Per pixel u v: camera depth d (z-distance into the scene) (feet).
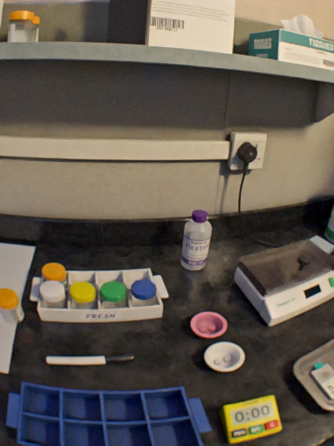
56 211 1.930
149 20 1.300
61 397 0.625
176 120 2.008
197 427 0.550
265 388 0.794
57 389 0.664
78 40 1.750
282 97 2.177
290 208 2.355
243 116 2.124
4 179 1.793
